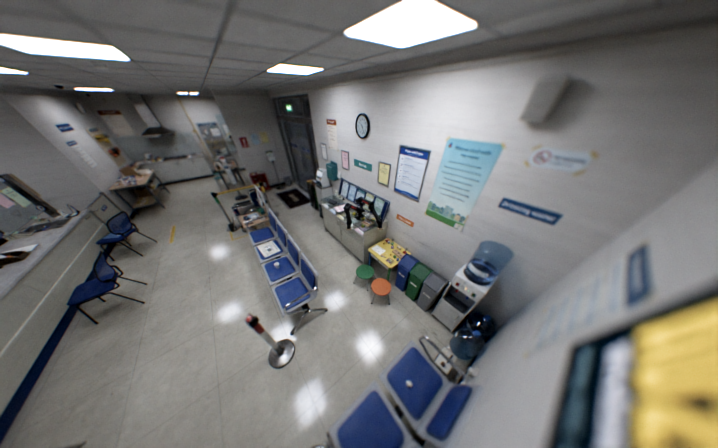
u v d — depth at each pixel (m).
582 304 0.902
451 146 1.667
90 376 1.924
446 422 1.140
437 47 1.304
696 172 0.843
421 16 0.840
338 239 3.635
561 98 1.065
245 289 2.813
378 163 2.545
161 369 1.968
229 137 7.286
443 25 0.940
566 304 1.046
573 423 0.434
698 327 0.355
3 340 1.789
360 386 1.832
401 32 1.025
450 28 0.979
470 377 1.590
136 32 0.974
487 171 1.516
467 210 1.788
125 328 2.337
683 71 0.780
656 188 0.939
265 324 2.360
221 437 1.560
